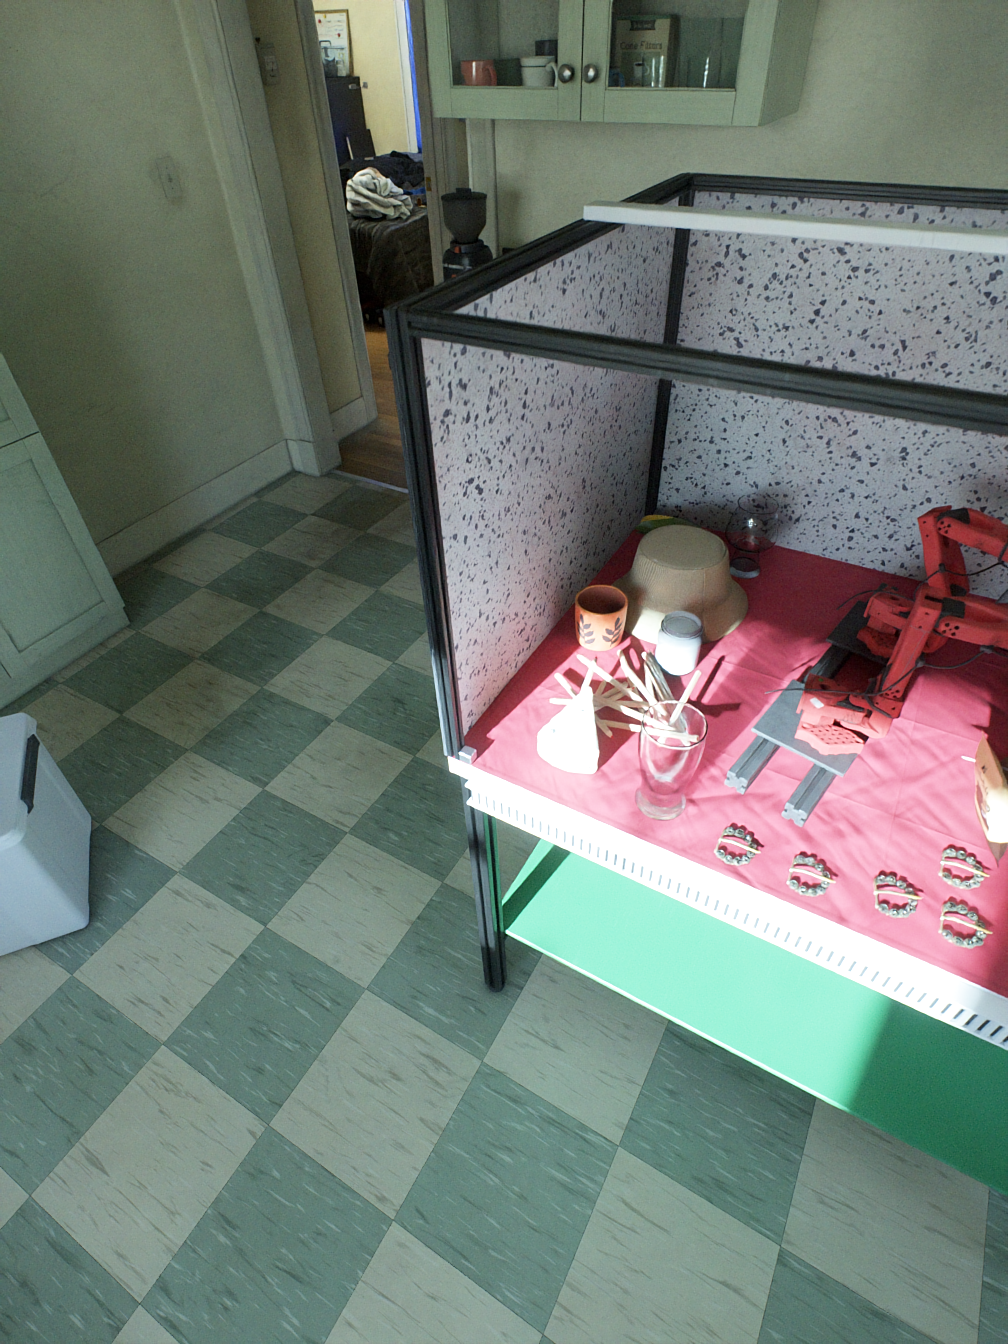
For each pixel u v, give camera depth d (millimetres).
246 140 2540
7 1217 1308
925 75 1598
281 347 3033
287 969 1638
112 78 2278
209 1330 1188
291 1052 1506
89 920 1740
